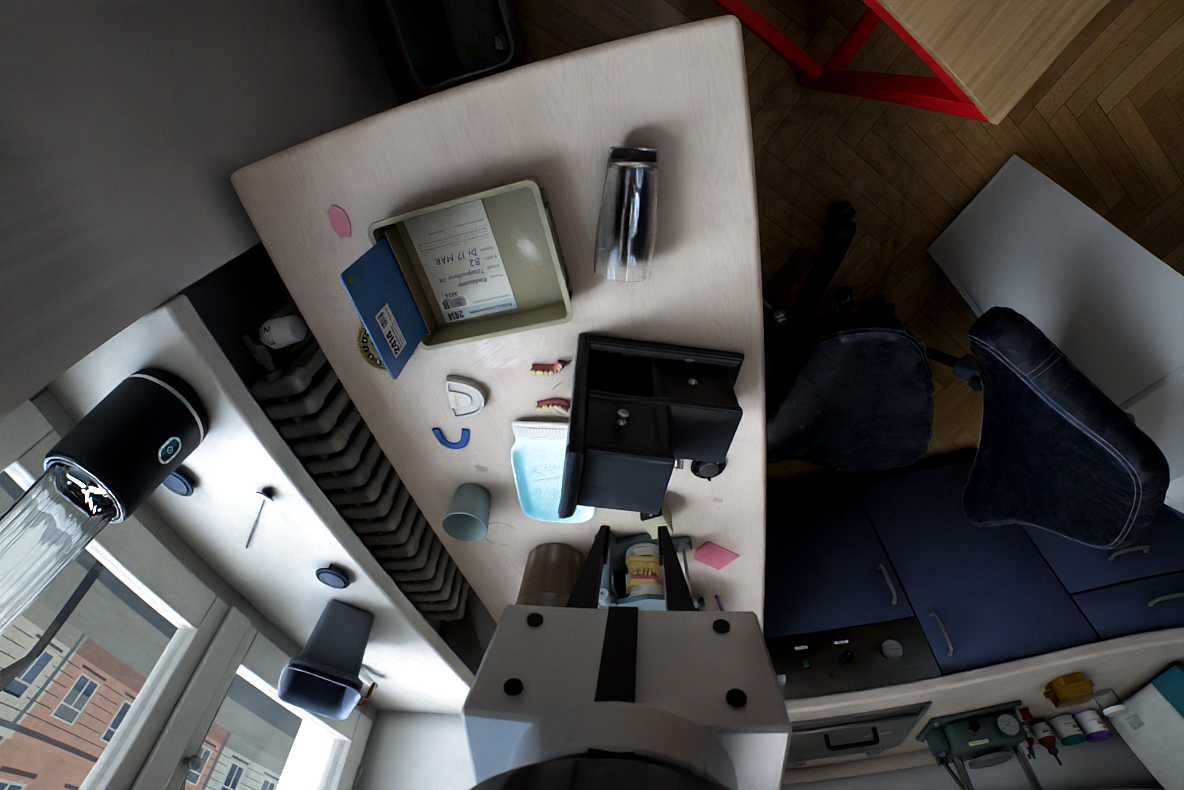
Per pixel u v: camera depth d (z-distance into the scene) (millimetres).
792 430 1032
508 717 129
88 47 392
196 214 531
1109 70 980
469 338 618
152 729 573
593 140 518
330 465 851
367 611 800
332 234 598
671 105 492
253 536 697
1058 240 914
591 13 1062
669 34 453
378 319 520
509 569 996
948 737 1192
